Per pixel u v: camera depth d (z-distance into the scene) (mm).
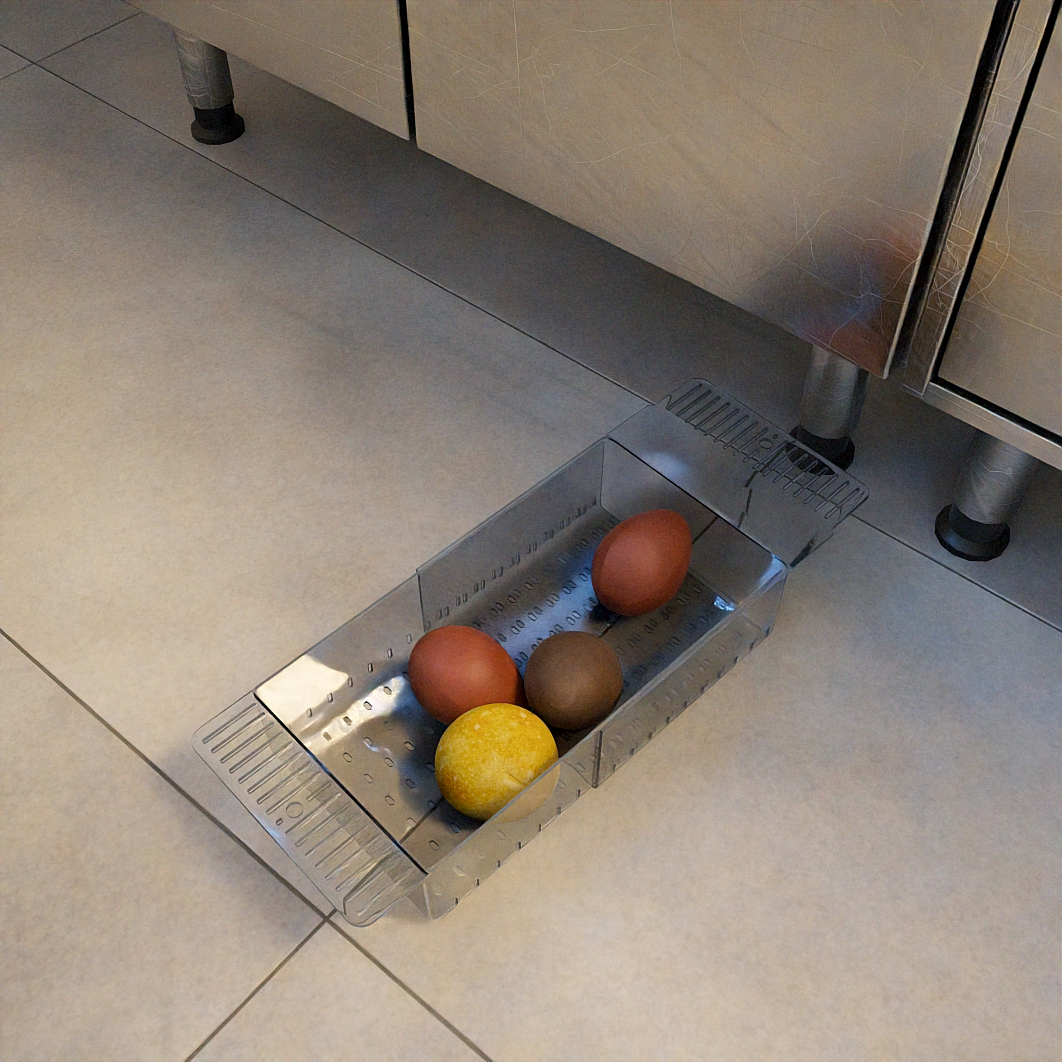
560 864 710
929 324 705
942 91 610
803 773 749
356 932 683
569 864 710
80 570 846
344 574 846
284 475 904
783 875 707
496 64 800
